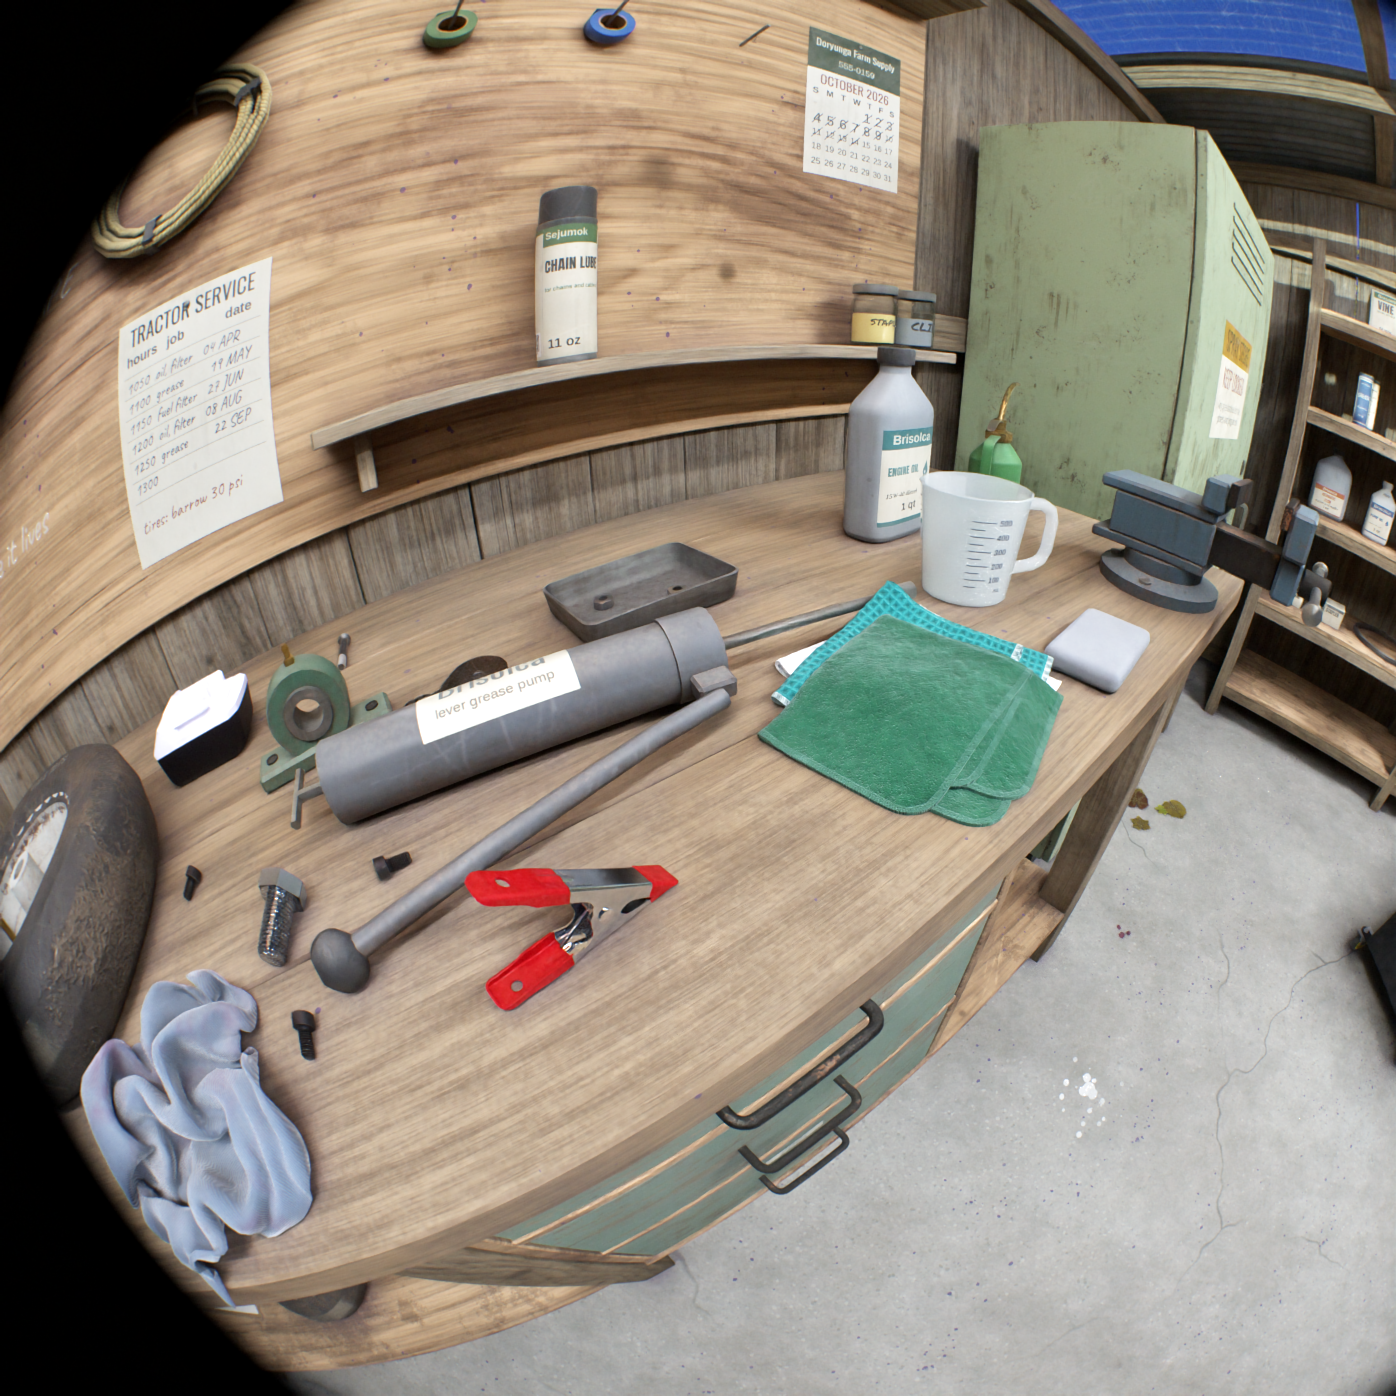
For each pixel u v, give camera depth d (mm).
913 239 767
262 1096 96
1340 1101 720
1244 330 822
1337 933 1118
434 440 478
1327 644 1519
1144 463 799
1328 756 1773
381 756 249
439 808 282
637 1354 414
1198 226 532
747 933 242
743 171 529
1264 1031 932
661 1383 369
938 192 751
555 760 326
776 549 613
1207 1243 552
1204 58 585
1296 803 1561
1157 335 680
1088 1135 810
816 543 632
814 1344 480
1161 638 496
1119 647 432
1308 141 770
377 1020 169
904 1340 487
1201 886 1310
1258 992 1022
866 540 637
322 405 358
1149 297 656
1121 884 1332
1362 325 971
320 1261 60
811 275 695
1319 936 1122
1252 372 979
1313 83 401
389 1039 164
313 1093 126
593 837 279
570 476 636
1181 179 499
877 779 321
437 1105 147
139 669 272
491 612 482
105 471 153
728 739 352
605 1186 273
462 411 486
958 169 743
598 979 214
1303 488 1707
